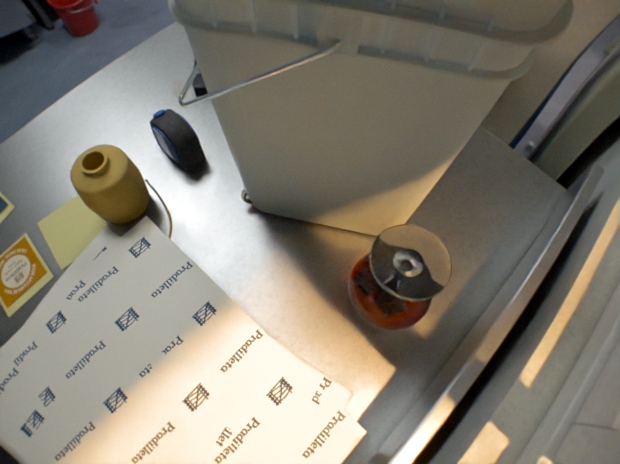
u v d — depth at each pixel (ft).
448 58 0.729
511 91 2.569
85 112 1.872
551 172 2.424
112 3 6.905
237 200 1.662
